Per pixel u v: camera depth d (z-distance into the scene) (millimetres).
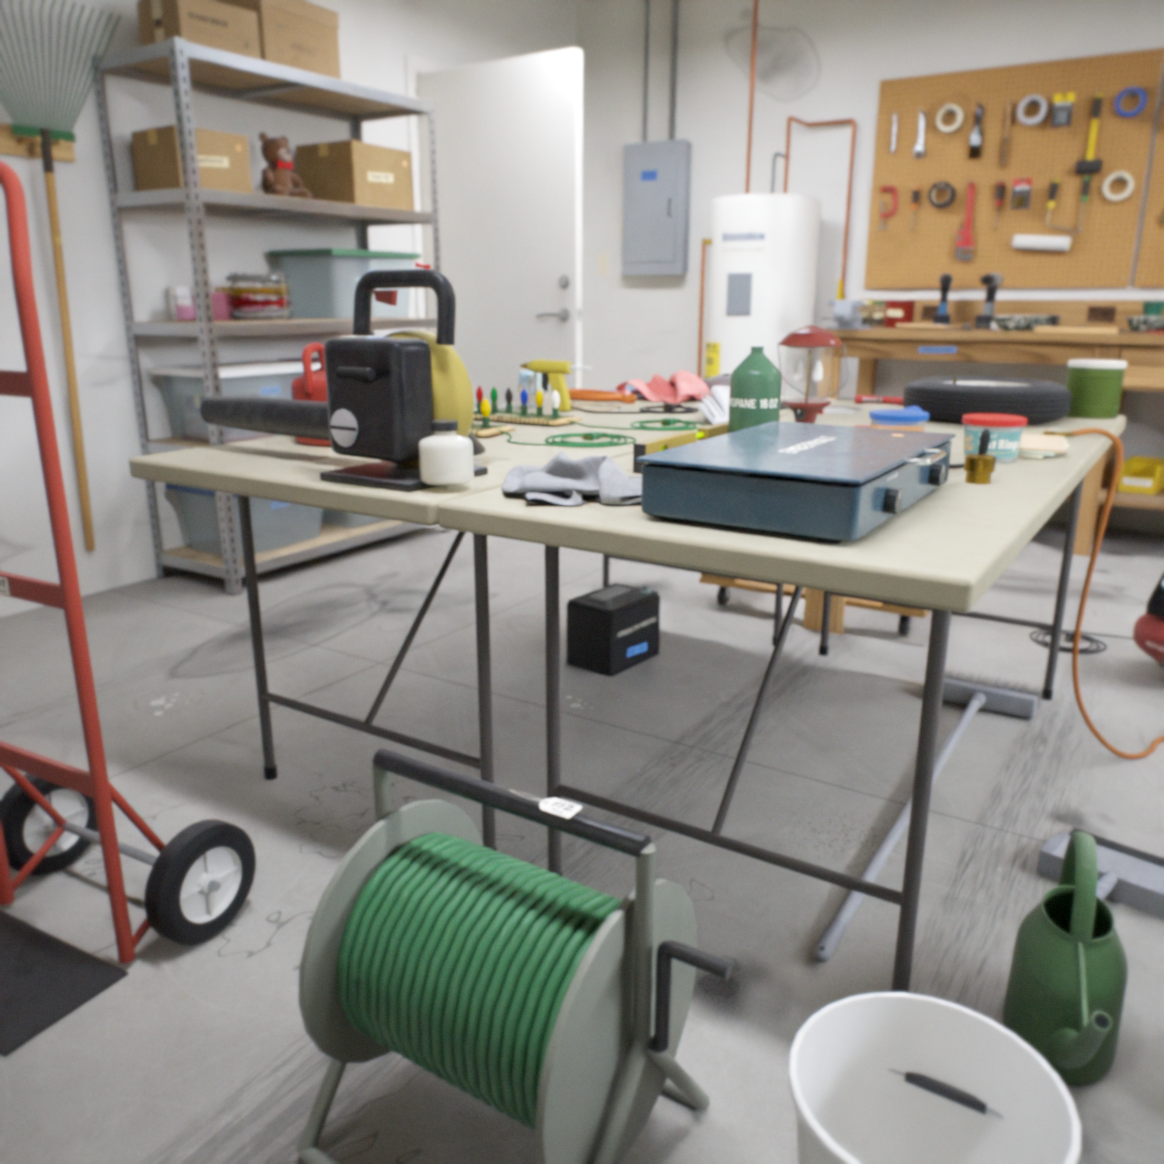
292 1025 1428
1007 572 3799
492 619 3233
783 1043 1395
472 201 4433
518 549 4134
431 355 1551
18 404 3191
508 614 3285
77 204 3252
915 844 1351
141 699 2585
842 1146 1139
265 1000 1479
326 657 2889
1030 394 2246
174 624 3179
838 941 1595
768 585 3256
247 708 2530
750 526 1233
